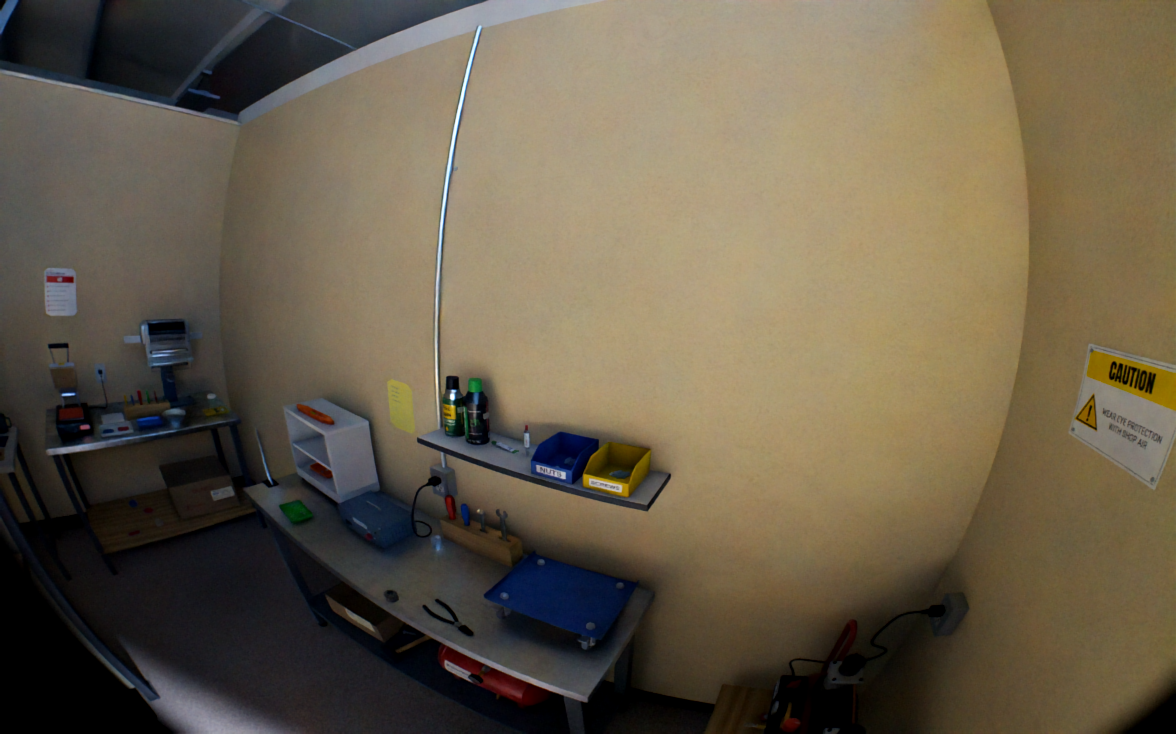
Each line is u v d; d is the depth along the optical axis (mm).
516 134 1097
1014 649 278
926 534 719
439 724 576
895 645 677
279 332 1499
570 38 1066
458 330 1128
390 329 1224
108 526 566
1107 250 435
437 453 1153
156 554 724
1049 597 295
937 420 748
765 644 800
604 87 1023
